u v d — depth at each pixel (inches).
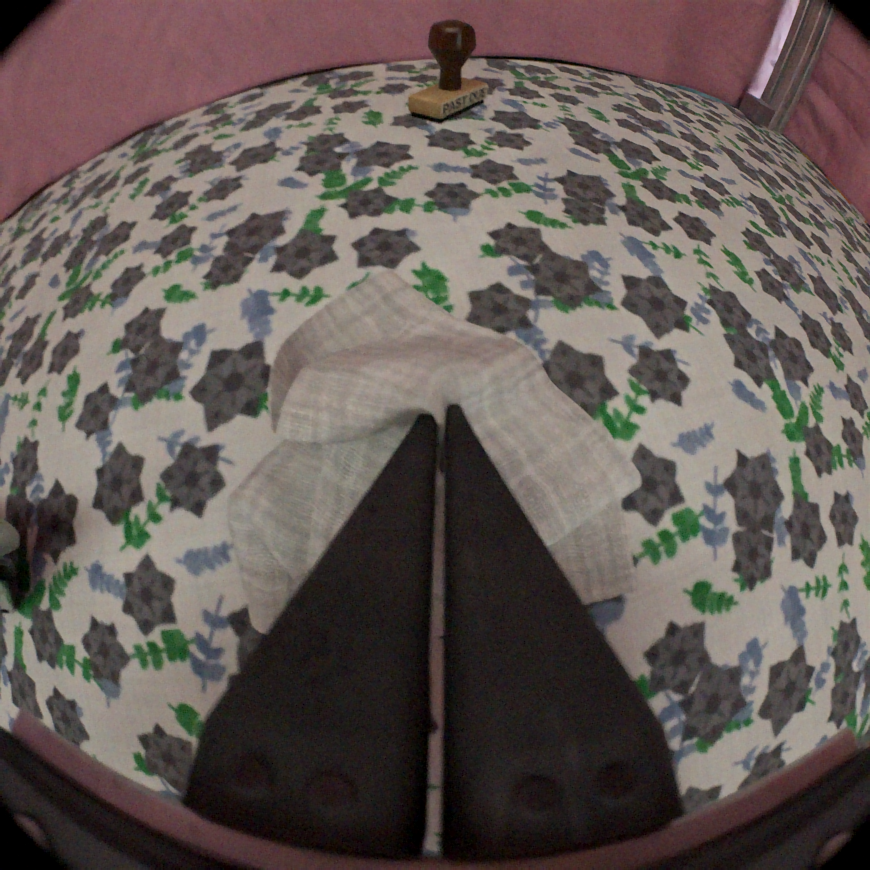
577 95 9.99
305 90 9.76
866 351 6.33
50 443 4.87
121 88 7.73
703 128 10.27
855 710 3.15
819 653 3.79
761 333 6.10
